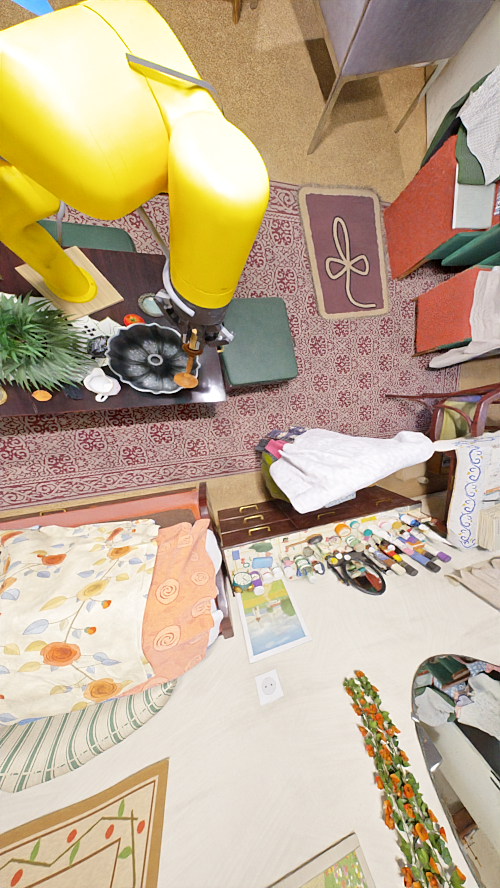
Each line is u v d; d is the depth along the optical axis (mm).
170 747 643
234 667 832
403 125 1296
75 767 540
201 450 1439
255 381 1027
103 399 691
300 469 827
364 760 589
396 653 832
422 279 1567
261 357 998
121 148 137
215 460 1482
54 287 607
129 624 533
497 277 1214
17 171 355
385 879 440
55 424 1189
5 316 496
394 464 754
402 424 1844
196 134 139
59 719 604
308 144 1193
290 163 1192
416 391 1799
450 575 1157
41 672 486
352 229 1351
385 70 973
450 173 1062
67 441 1224
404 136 1312
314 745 623
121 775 600
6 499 1213
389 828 477
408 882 417
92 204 154
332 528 1188
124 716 589
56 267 516
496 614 945
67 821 534
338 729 650
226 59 1026
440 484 2170
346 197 1298
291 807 529
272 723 674
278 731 656
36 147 129
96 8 116
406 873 426
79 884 459
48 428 1185
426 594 1070
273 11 1029
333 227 1319
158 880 458
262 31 1036
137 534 782
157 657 560
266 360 1008
